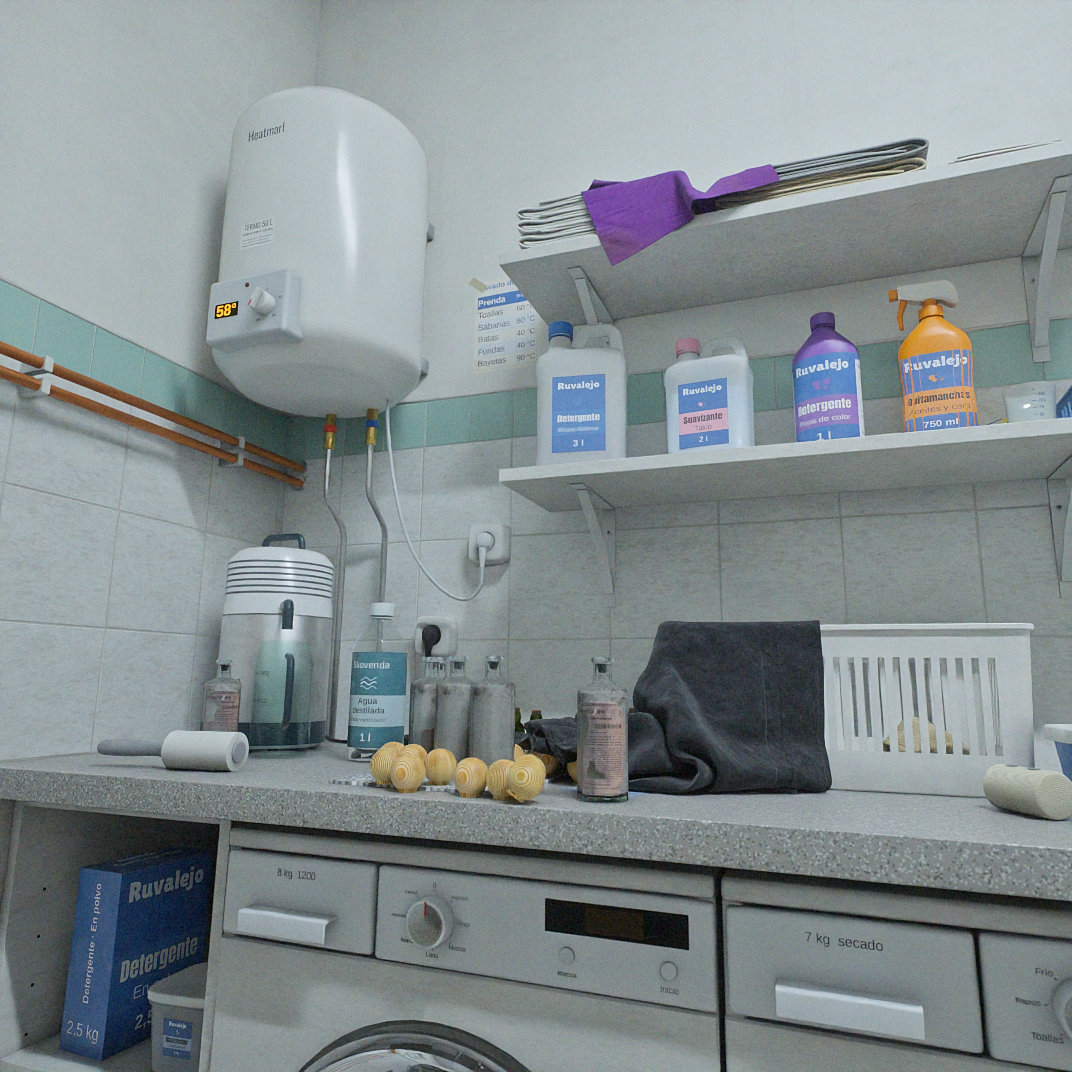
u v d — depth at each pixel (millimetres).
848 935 714
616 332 1385
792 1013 697
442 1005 842
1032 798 761
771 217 1196
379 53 1903
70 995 1109
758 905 758
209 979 960
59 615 1236
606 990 781
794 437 1377
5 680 1151
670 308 1491
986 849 648
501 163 1713
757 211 1192
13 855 1111
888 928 705
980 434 1043
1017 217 1189
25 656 1181
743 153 1511
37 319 1230
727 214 1209
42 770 1045
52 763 1128
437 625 1522
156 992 1048
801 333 1407
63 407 1263
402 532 1632
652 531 1439
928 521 1275
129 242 1404
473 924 842
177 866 1200
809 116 1476
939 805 843
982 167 1085
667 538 1426
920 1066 681
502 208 1690
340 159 1396
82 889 1135
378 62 1898
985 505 1249
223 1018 935
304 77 1926
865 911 715
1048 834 687
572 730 1020
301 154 1385
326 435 1611
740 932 747
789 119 1489
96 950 1105
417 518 1625
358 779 958
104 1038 1072
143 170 1443
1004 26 1376
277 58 1831
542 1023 801
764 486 1296
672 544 1421
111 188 1375
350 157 1405
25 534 1191
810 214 1187
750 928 744
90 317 1320
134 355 1399
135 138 1430
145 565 1396
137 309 1412
